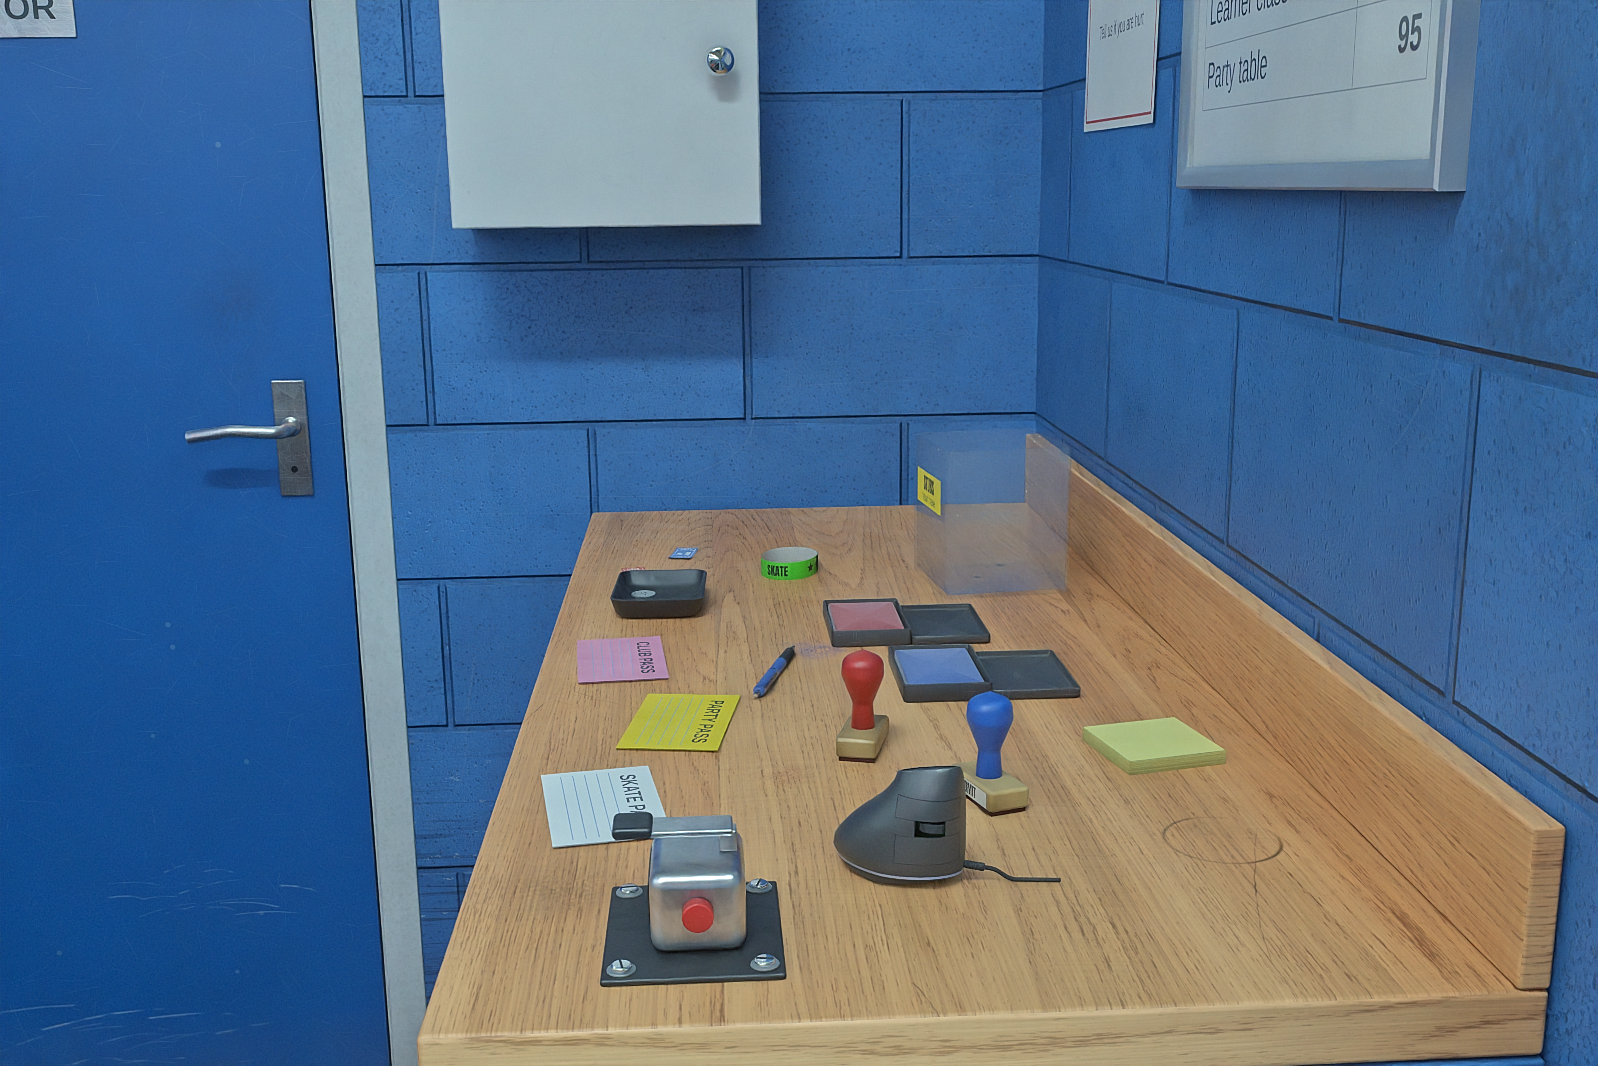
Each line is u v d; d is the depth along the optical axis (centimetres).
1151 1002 80.5
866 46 195.8
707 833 86.0
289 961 219.6
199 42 192.6
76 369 200.2
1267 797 106.9
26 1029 219.5
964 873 95.7
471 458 204.1
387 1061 223.8
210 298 199.3
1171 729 117.2
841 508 202.9
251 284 199.2
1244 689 121.8
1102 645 142.1
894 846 93.0
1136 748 113.4
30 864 214.3
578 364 202.3
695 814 105.1
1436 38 89.9
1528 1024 81.5
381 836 215.0
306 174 196.7
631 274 200.2
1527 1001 81.2
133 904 216.4
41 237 196.5
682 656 140.3
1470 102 87.8
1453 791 87.6
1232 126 124.8
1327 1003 80.6
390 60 192.8
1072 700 127.2
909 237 201.3
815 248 200.9
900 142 198.6
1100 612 152.9
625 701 128.2
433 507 205.2
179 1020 220.6
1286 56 113.0
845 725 116.7
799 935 88.1
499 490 205.3
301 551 207.1
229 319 200.0
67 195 195.5
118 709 210.3
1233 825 102.3
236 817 214.6
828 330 203.3
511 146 181.3
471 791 214.1
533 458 204.6
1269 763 113.1
